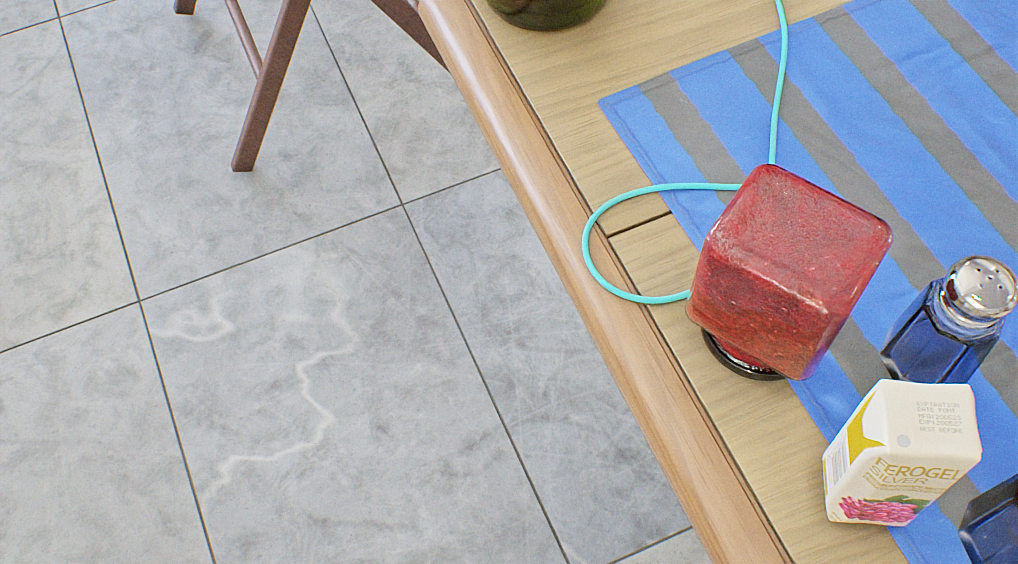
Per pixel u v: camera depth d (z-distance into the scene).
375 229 1.486
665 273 0.570
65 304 1.432
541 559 1.242
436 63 1.644
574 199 0.596
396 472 1.300
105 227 1.496
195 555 1.251
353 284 1.440
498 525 1.264
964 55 0.645
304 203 1.511
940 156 0.606
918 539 0.492
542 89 0.638
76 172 1.547
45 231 1.494
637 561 1.240
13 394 1.364
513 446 1.317
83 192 1.528
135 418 1.344
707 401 0.531
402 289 1.435
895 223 0.583
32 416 1.347
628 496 1.280
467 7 0.674
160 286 1.444
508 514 1.271
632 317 0.556
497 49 0.660
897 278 0.565
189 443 1.325
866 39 0.653
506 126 0.625
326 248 1.471
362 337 1.398
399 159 1.549
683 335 0.550
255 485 1.295
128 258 1.470
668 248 0.578
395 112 1.595
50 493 1.294
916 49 0.648
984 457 0.512
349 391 1.358
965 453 0.407
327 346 1.392
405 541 1.256
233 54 1.661
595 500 1.278
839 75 0.638
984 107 0.624
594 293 0.567
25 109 1.611
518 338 1.393
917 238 0.578
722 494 0.506
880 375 0.535
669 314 0.557
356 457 1.311
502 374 1.366
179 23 1.699
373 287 1.437
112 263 1.465
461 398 1.350
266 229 1.489
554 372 1.367
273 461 1.311
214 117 1.596
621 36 0.659
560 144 0.616
